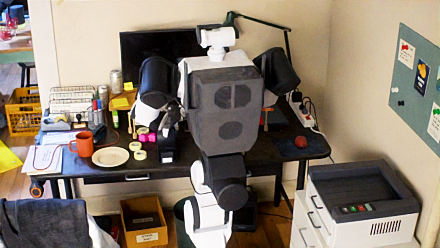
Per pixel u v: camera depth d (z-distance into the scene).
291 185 3.380
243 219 3.060
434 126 1.922
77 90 2.885
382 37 2.328
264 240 3.046
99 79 2.878
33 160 2.345
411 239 2.051
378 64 2.394
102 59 2.829
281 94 1.932
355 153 2.738
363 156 2.638
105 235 2.329
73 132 2.615
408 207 1.967
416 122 2.060
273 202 3.378
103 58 2.827
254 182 3.349
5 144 4.001
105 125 2.623
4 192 3.429
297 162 3.333
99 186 3.185
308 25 2.927
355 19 2.607
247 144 1.853
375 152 2.493
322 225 2.084
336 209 1.958
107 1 2.691
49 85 2.832
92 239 2.043
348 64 2.748
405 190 2.061
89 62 2.824
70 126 2.656
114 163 2.370
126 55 2.669
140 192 3.250
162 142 2.415
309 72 3.061
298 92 2.860
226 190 1.838
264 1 2.825
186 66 1.727
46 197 3.394
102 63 2.839
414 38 2.022
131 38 2.632
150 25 2.787
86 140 2.381
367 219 1.957
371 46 2.451
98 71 2.856
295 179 3.386
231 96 1.713
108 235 2.344
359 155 2.687
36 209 1.940
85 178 2.379
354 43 2.647
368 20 2.457
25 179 3.575
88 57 2.811
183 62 1.726
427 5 1.919
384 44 2.315
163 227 2.951
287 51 2.916
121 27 2.766
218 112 1.727
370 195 2.104
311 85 3.101
